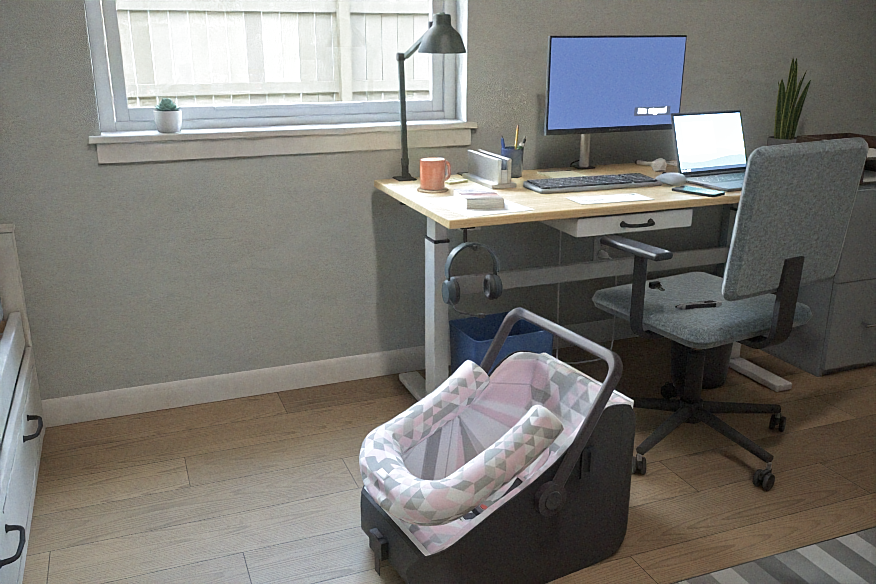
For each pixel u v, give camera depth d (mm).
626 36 2754
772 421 2598
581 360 3172
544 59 2928
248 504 2202
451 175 2854
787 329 2183
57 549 2013
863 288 2946
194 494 2250
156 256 2623
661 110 2886
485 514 1753
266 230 2730
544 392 2138
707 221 3406
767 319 2251
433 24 2315
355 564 1954
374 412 2735
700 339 2142
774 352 3210
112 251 2569
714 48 3179
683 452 2478
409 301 3001
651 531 2085
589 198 2447
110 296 2605
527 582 1856
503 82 2894
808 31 3322
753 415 2719
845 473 2363
